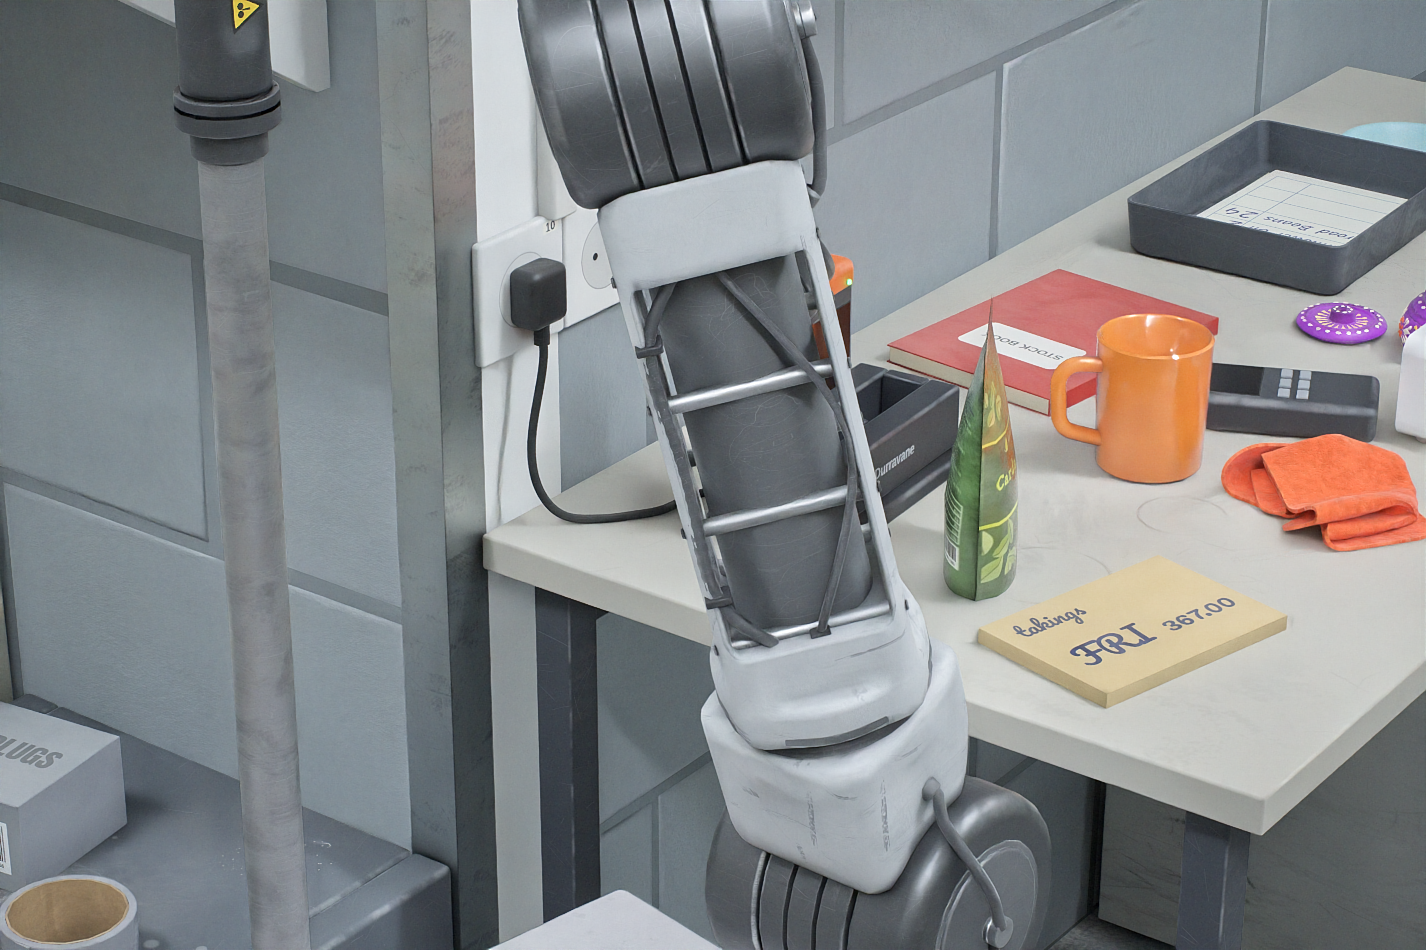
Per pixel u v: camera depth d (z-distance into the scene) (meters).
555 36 1.317
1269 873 2.941
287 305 2.168
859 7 2.396
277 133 2.119
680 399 1.419
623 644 2.354
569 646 2.189
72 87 2.223
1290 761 1.902
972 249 2.619
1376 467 2.218
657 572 2.124
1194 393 2.221
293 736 1.719
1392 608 2.078
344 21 2.049
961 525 2.071
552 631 2.193
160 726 2.402
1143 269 2.612
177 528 2.314
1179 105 2.847
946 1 2.492
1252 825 1.874
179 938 2.170
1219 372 2.350
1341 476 2.206
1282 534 2.175
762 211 1.363
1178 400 2.217
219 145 1.570
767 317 1.396
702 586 1.466
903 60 2.463
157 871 2.246
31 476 2.395
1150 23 2.766
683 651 2.421
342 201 2.104
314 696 2.286
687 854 2.498
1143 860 3.023
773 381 1.417
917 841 1.552
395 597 2.203
